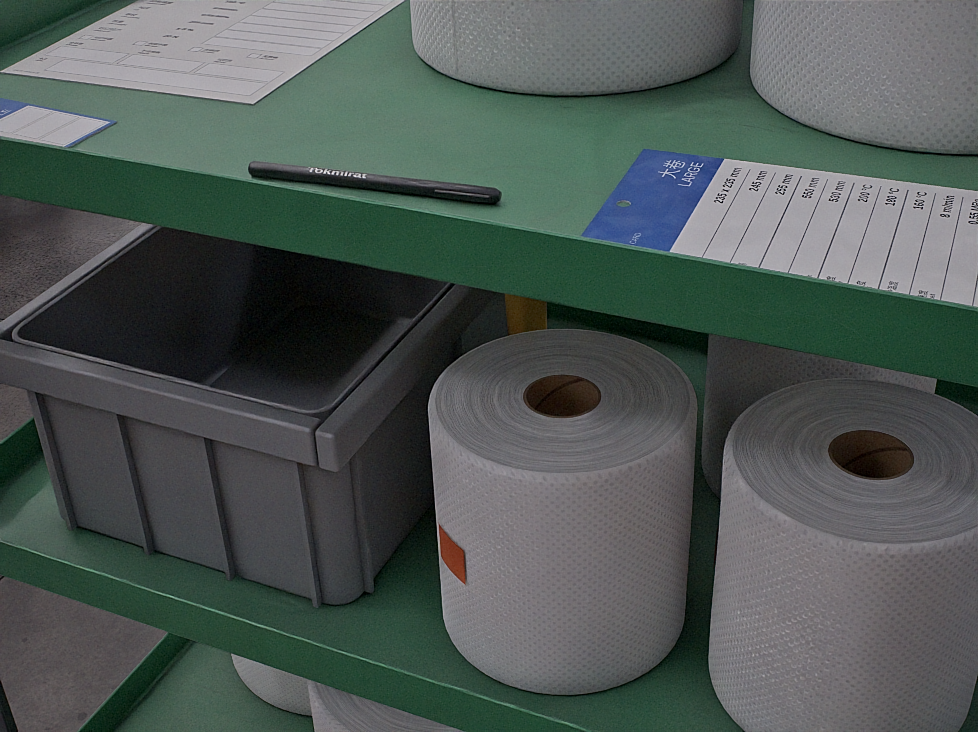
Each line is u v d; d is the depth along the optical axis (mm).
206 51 952
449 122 827
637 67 847
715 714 845
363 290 1261
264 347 1227
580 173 757
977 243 669
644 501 789
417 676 835
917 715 776
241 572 961
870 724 774
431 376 979
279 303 1268
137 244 1053
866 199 715
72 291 993
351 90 879
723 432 989
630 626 839
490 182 751
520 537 793
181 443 914
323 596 935
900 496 738
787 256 664
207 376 1180
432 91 872
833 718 776
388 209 653
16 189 759
